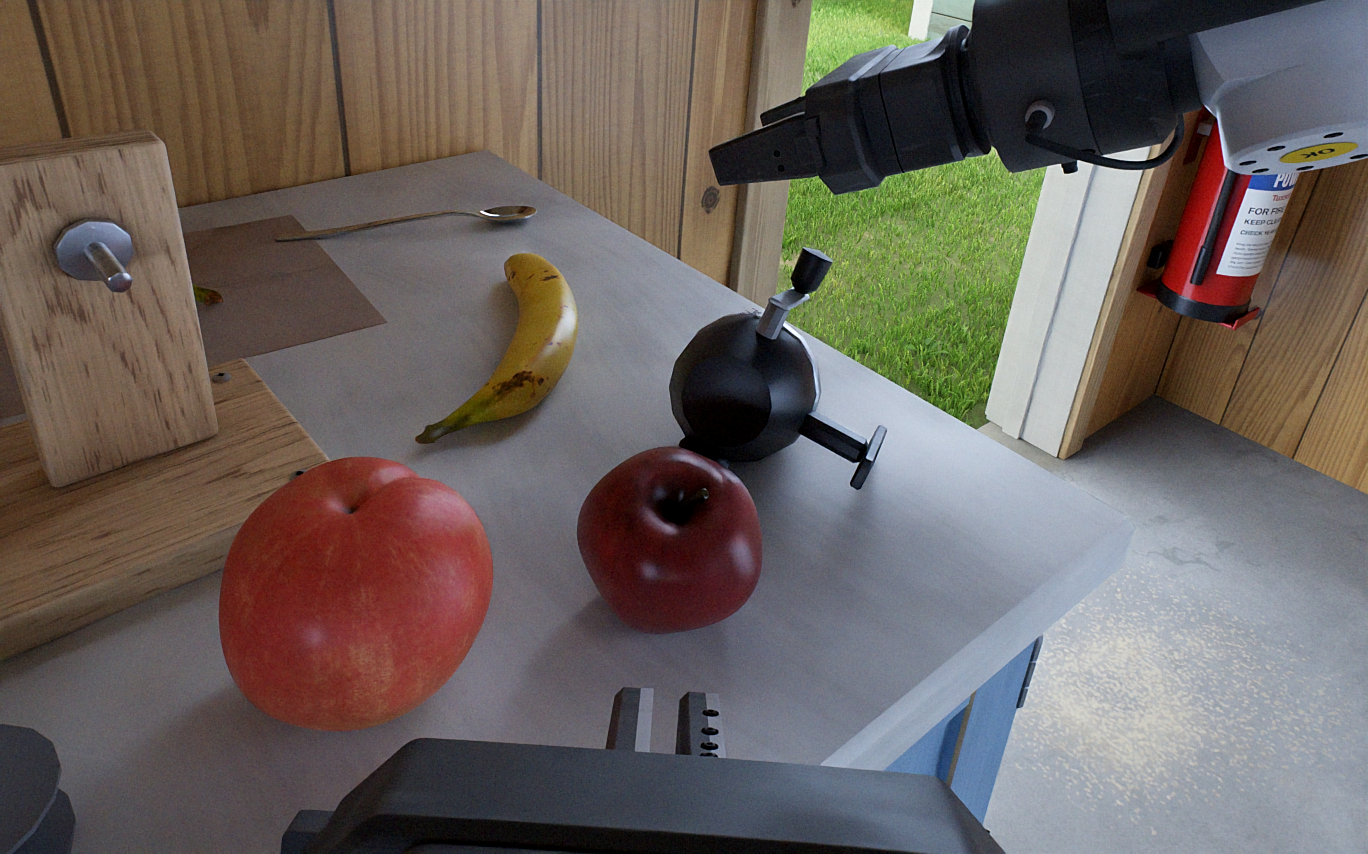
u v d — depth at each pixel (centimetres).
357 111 72.7
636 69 88.4
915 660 36.6
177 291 38.8
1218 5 38.4
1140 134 44.1
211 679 33.9
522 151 83.7
